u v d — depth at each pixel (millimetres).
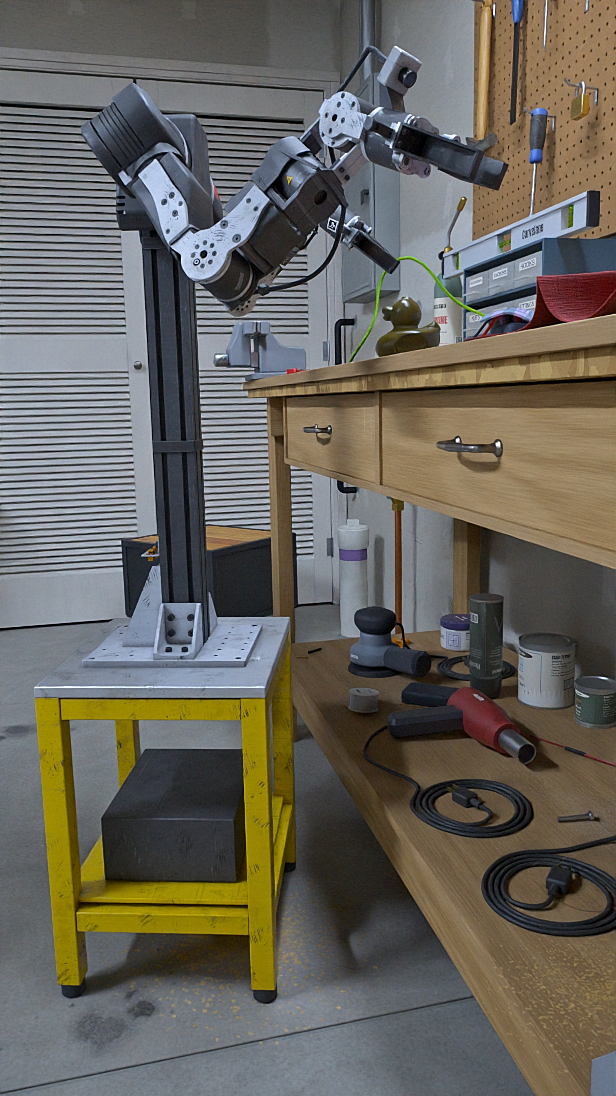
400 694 1670
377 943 1305
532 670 1574
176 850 1211
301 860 1546
